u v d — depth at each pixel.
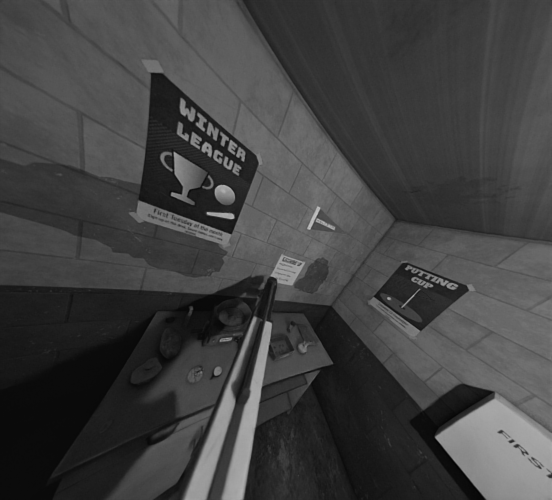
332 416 1.617
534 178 0.637
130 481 0.733
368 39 0.473
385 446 1.259
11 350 0.790
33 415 0.985
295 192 0.951
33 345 0.809
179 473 0.929
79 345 0.885
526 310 0.945
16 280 0.678
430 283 1.243
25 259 0.656
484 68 0.434
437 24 0.407
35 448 0.972
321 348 1.357
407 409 1.196
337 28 0.487
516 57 0.408
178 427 0.712
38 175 0.572
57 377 0.928
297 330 1.408
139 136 0.599
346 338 1.675
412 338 1.245
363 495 1.324
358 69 0.539
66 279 0.724
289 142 0.803
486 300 1.038
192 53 0.569
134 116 0.577
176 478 0.939
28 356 0.826
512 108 0.480
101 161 0.596
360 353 1.523
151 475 0.794
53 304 0.754
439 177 0.791
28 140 0.540
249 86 0.653
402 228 1.515
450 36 0.413
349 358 1.599
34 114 0.525
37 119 0.529
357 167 1.023
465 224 1.106
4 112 0.513
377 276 1.574
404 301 1.340
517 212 0.825
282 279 1.301
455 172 0.728
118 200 0.655
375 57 0.495
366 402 1.402
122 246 0.732
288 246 1.145
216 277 1.011
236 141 0.709
